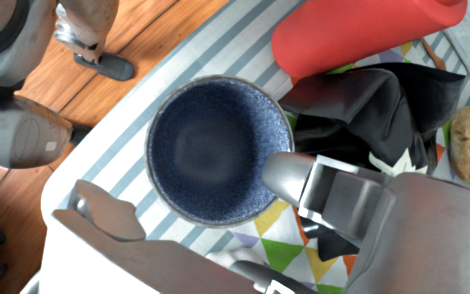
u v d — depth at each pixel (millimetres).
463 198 54
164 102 190
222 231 272
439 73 262
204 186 253
